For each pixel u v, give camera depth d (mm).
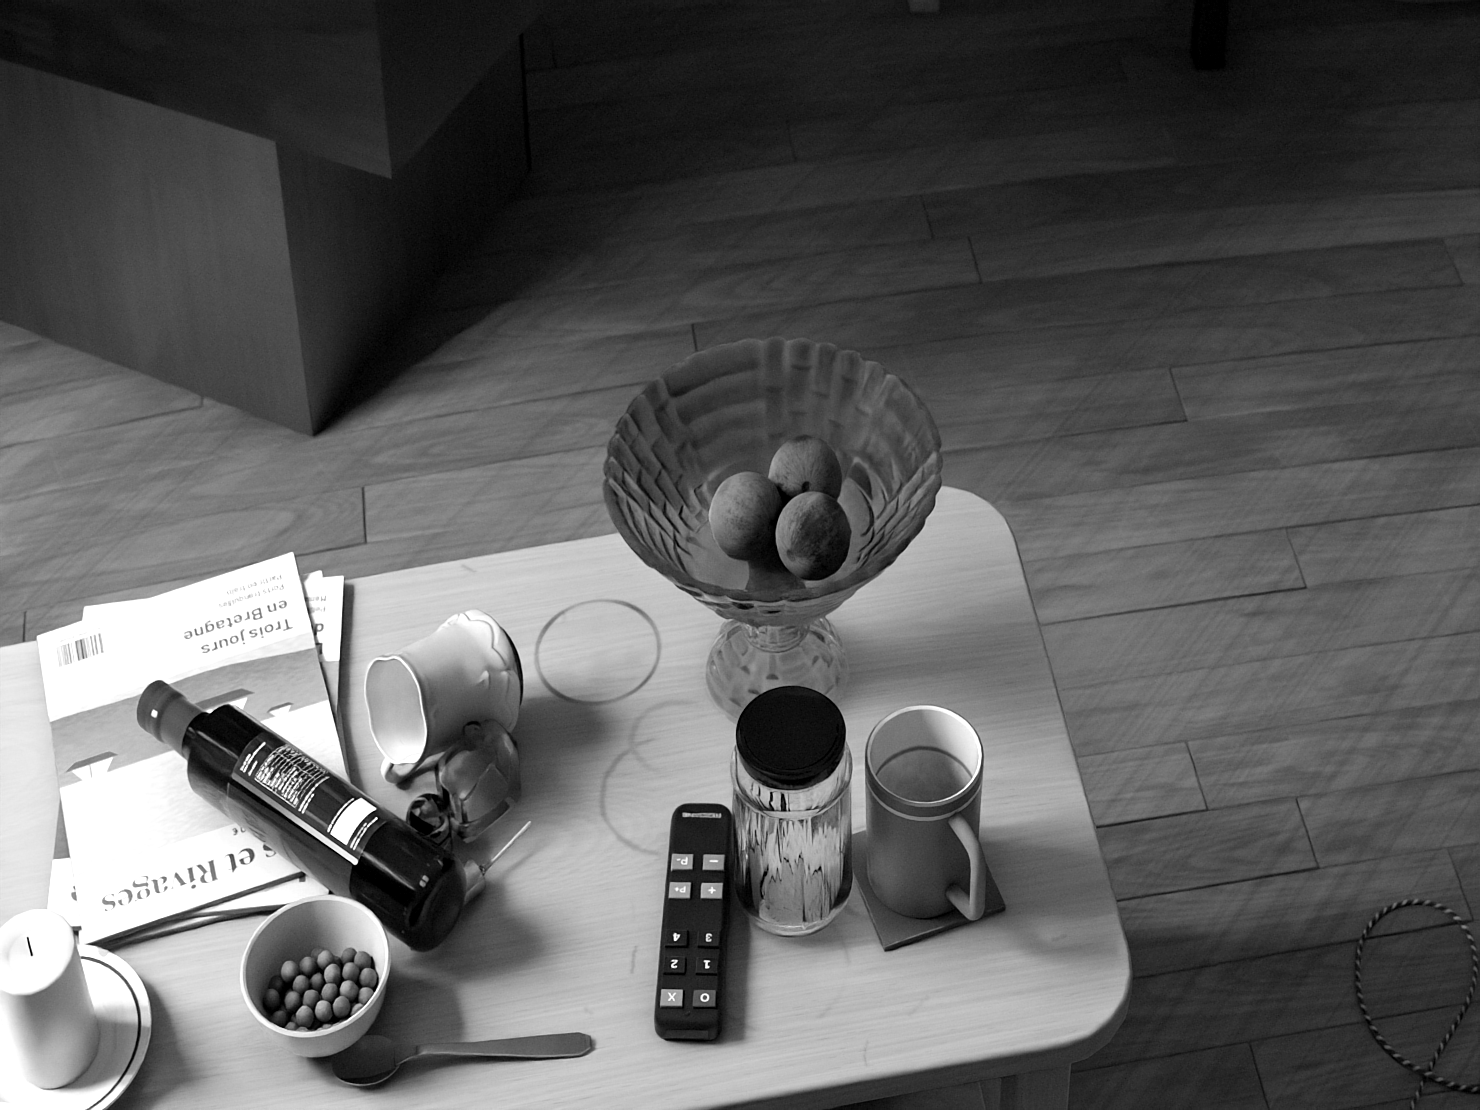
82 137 2580
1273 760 2535
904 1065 1809
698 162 2995
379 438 2725
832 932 1866
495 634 1891
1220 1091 2326
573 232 2919
